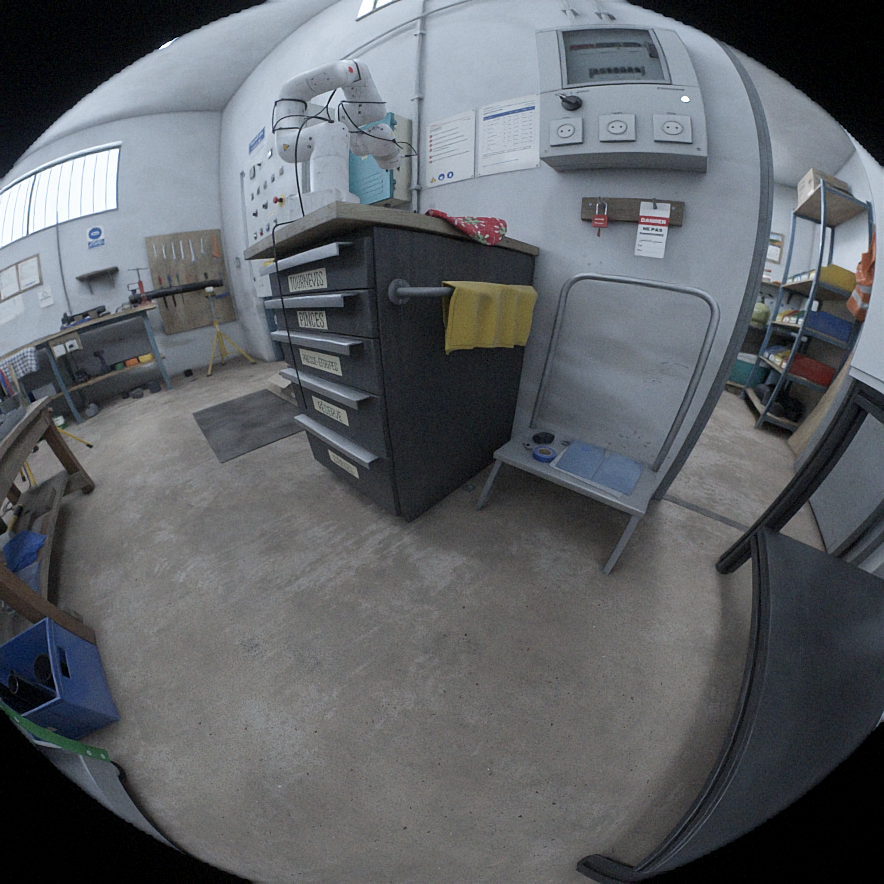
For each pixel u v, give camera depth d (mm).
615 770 264
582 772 275
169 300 2080
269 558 714
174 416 1543
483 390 840
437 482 863
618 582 659
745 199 332
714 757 218
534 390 990
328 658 493
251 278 2120
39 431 557
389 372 547
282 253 570
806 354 1456
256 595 607
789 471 1059
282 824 153
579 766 287
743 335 551
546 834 163
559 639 538
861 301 622
